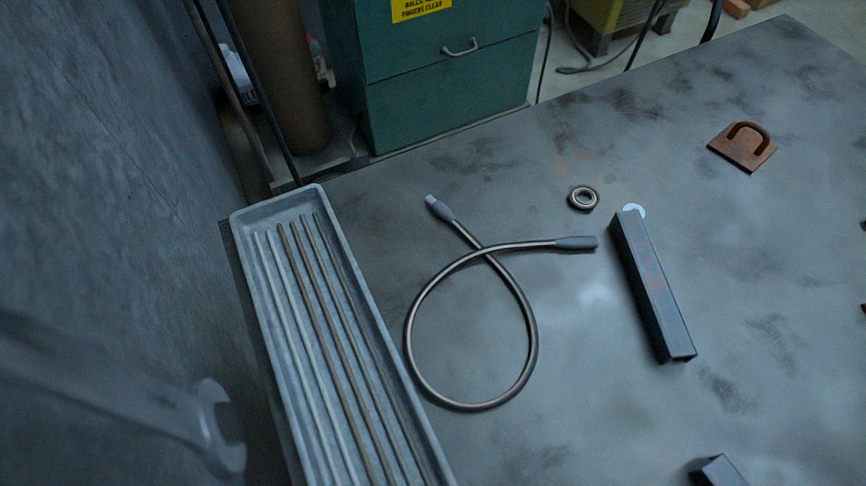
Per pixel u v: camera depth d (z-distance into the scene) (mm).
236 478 485
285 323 463
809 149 581
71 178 393
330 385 435
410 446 402
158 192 627
